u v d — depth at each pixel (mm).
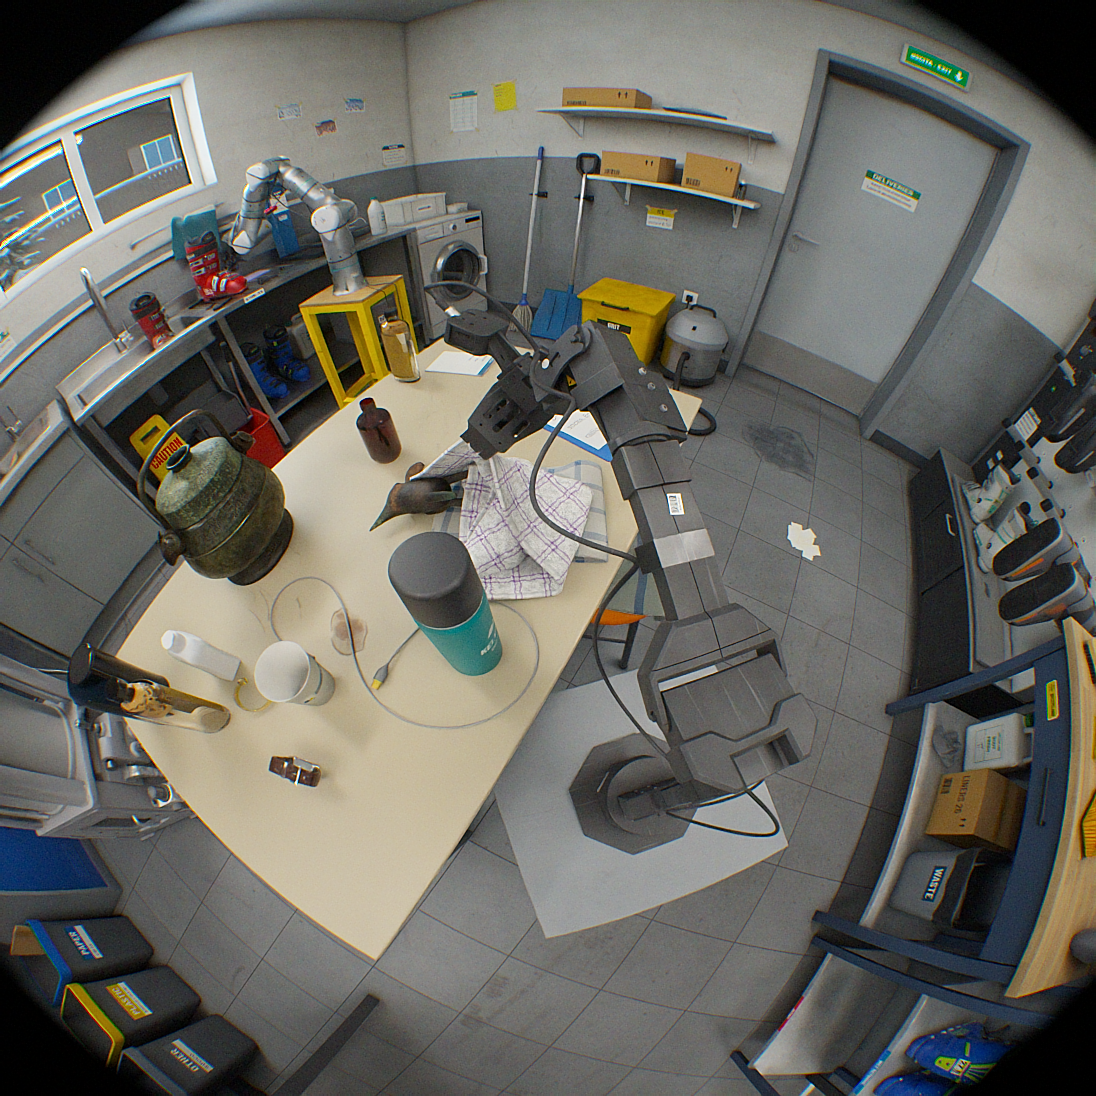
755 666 250
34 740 384
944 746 815
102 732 611
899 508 1682
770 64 543
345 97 918
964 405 1409
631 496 277
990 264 769
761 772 213
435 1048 500
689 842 511
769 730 215
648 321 1802
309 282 1741
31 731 386
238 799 372
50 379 727
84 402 883
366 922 308
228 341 1161
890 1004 388
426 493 551
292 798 387
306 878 330
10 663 390
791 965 654
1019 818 501
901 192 875
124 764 627
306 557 580
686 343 1814
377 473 677
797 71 520
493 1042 536
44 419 691
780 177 1072
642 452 267
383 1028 525
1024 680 743
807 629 1314
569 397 289
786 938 719
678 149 1164
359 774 415
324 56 583
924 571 1346
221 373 1603
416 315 2072
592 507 614
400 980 652
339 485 662
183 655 374
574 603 553
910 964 479
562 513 562
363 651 503
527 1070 465
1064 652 453
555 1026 585
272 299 1609
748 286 1674
